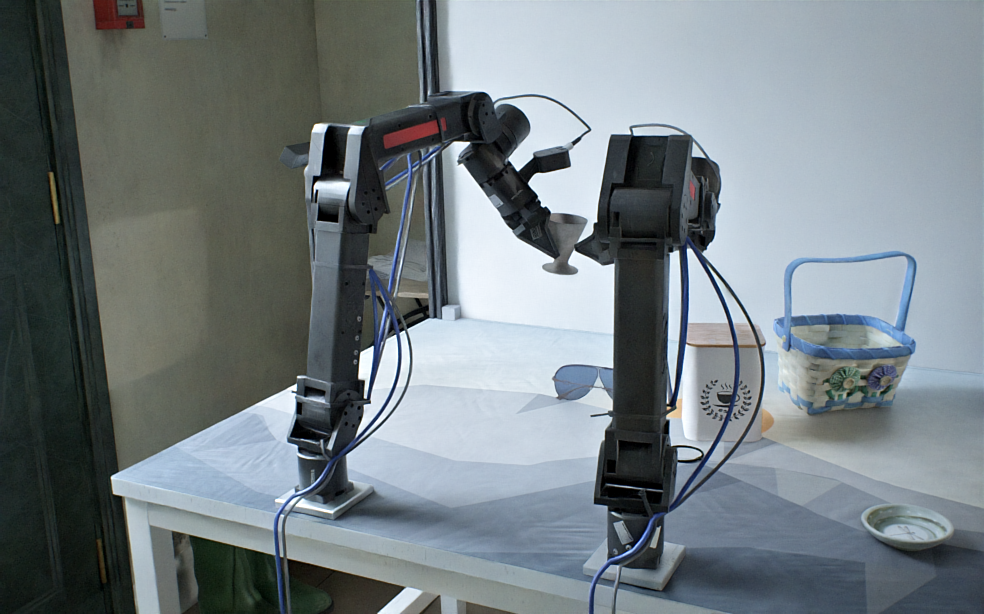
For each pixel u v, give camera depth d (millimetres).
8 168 1980
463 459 1458
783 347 1580
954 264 1722
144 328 2347
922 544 1146
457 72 2046
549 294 2068
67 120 2077
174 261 2421
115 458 2264
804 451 1452
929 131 1693
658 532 1128
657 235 1069
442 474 1411
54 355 2116
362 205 1276
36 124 2032
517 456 1463
